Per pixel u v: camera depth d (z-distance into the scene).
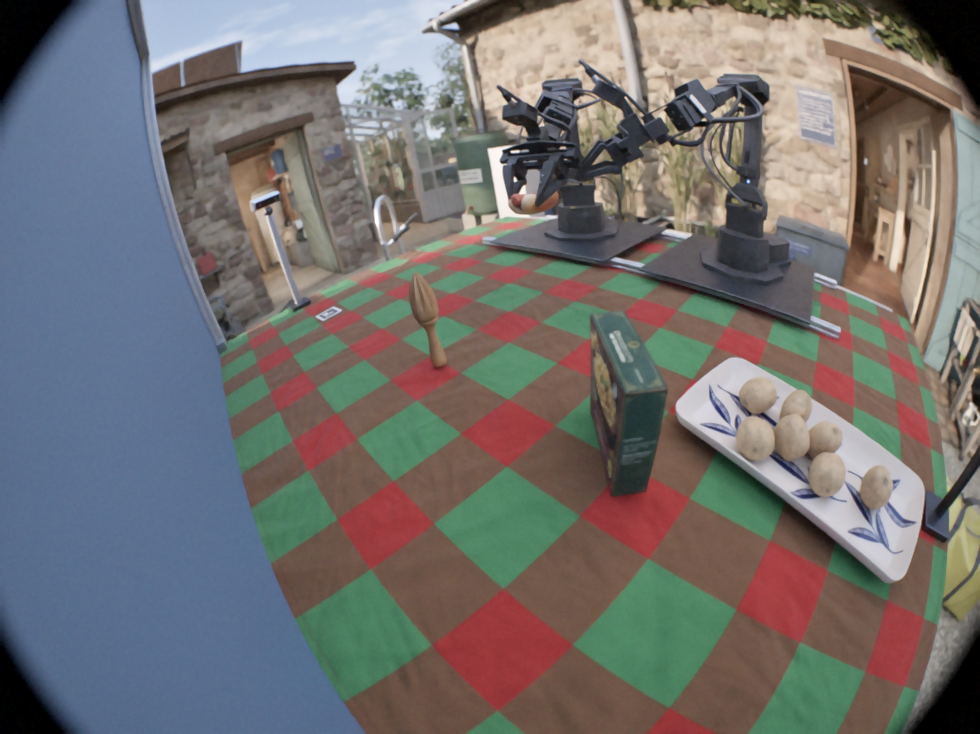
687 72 1.763
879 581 0.140
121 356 0.186
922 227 1.202
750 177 0.551
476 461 0.401
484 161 3.129
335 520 0.355
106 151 0.186
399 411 0.495
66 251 0.108
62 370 0.091
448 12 2.317
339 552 0.320
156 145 0.491
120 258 0.231
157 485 0.167
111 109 0.182
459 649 0.231
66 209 0.104
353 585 0.288
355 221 4.137
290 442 0.473
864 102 1.784
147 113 0.422
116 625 0.053
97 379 0.133
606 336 0.323
